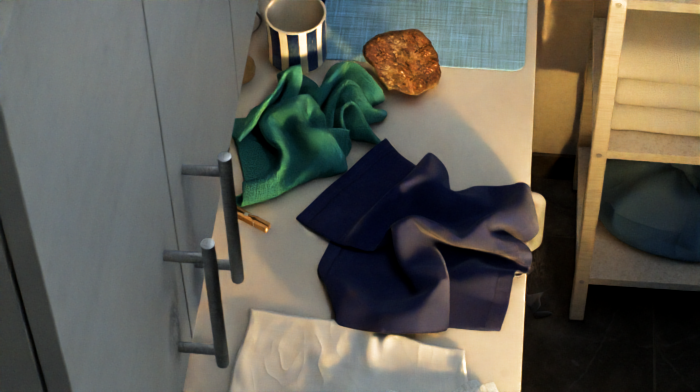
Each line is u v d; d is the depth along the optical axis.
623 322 3.391
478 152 2.478
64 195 1.065
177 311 1.495
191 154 1.515
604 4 3.195
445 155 2.475
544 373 3.317
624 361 3.331
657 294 3.433
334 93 2.496
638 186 3.255
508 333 2.275
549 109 3.483
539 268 3.479
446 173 2.417
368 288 2.314
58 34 1.022
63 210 1.064
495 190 2.425
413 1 2.674
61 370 1.100
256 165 2.460
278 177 2.414
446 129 2.507
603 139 2.987
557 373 3.316
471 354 2.255
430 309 2.260
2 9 0.923
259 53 2.610
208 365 2.248
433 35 2.626
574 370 3.320
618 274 3.291
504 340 2.268
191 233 1.542
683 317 3.396
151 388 1.395
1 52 0.904
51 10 1.001
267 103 2.466
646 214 3.253
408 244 2.326
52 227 1.040
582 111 3.421
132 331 1.304
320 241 2.378
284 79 2.485
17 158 0.951
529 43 2.617
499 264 2.342
